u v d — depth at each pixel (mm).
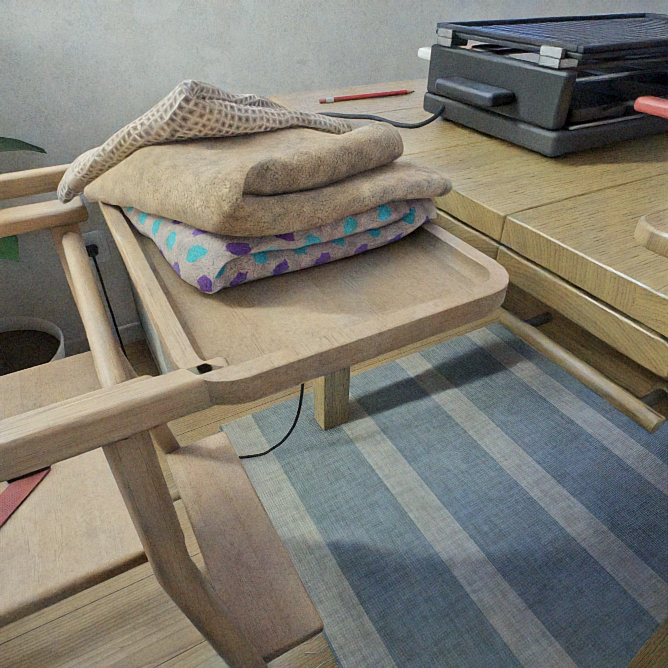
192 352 268
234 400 260
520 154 588
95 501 414
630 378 425
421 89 871
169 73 1190
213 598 413
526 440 1212
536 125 558
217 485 703
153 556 348
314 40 1313
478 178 524
